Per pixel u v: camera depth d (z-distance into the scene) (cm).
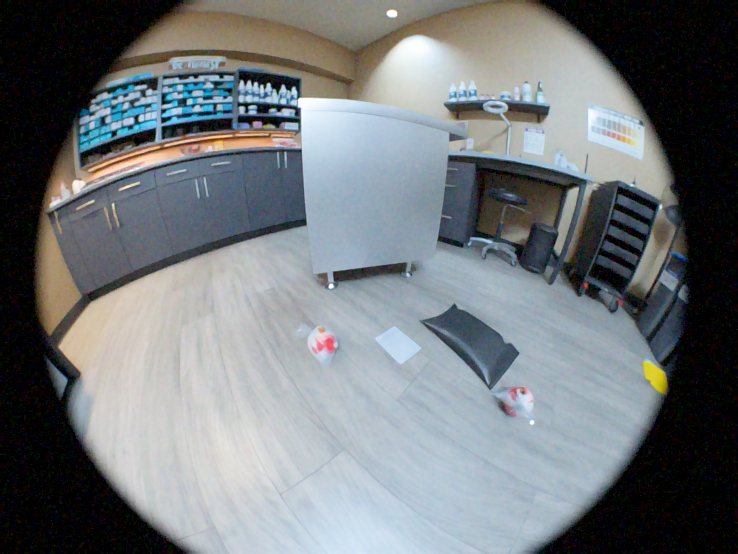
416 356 51.3
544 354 43.4
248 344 52.6
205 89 80.6
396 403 38.2
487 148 123.1
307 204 60.0
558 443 17.3
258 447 25.6
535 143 88.1
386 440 29.9
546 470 13.4
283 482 19.9
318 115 45.2
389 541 10.3
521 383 36.7
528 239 104.6
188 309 64.4
